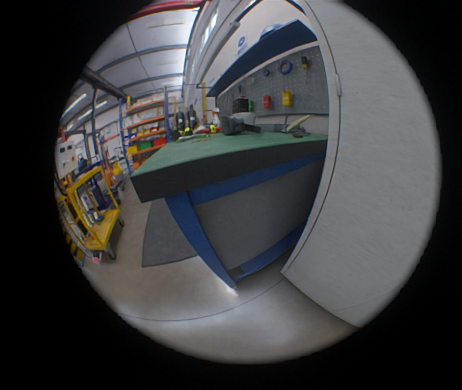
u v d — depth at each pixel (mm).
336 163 189
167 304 200
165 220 932
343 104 137
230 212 270
